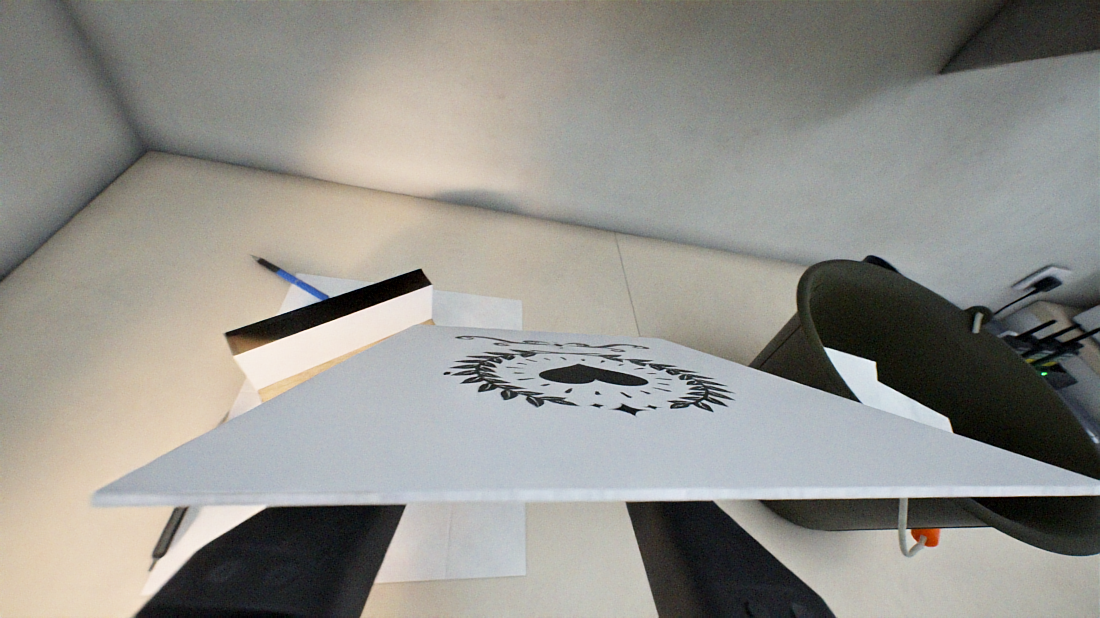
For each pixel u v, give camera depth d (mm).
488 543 398
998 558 549
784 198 762
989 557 546
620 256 754
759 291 802
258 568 76
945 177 745
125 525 337
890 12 525
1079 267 991
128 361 416
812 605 87
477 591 372
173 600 69
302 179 656
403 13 494
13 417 362
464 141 631
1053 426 407
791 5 512
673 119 623
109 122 543
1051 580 550
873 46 557
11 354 393
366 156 642
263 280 519
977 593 507
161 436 383
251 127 594
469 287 605
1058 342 868
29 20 435
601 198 736
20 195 446
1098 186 785
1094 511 334
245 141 610
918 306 498
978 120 656
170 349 435
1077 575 567
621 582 408
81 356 408
